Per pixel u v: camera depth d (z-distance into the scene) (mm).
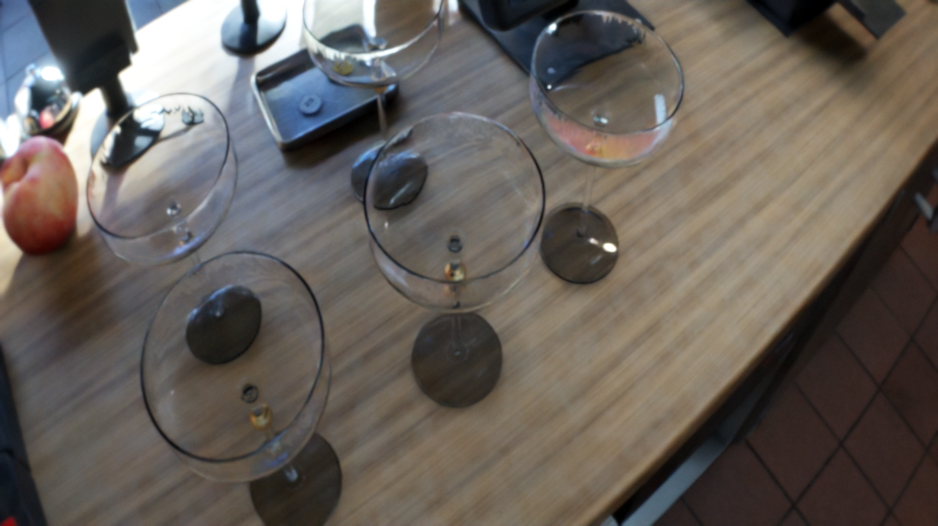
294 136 624
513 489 466
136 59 692
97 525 437
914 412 1457
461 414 494
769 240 575
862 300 1625
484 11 477
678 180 607
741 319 535
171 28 717
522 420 492
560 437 486
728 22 728
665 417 493
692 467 1289
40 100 606
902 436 1426
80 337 517
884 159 631
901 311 1607
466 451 480
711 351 520
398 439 484
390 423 490
